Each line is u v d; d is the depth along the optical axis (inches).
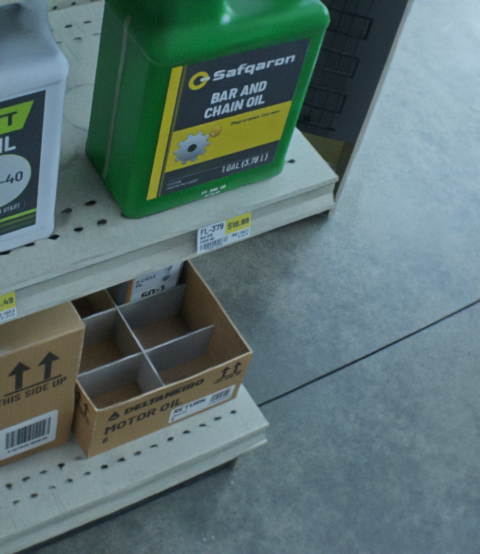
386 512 55.53
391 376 62.69
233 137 36.01
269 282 66.96
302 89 36.03
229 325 50.55
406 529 54.83
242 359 49.15
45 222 34.87
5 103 29.54
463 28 93.10
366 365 63.07
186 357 53.12
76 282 35.72
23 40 29.95
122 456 49.02
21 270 34.49
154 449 49.56
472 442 59.71
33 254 35.07
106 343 53.61
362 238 71.08
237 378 50.56
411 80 85.55
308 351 63.29
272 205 39.13
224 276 66.80
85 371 52.14
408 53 88.43
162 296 53.44
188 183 36.70
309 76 35.69
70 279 35.50
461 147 80.08
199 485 55.46
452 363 64.04
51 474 47.73
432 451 58.92
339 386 61.64
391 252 70.49
